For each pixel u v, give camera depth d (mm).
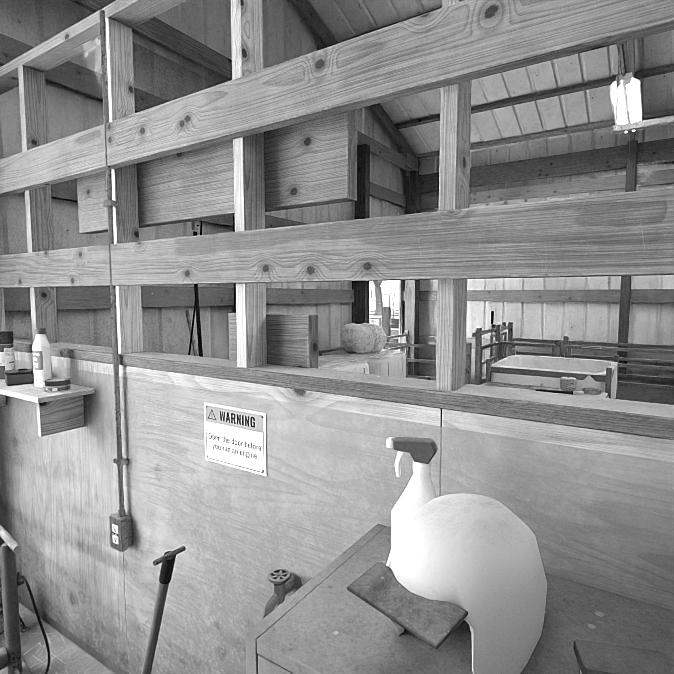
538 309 5732
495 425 984
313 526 1265
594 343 5177
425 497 904
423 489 907
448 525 694
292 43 4283
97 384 1786
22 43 2427
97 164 1642
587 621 804
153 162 1675
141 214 1732
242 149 1325
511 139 5605
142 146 1503
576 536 913
